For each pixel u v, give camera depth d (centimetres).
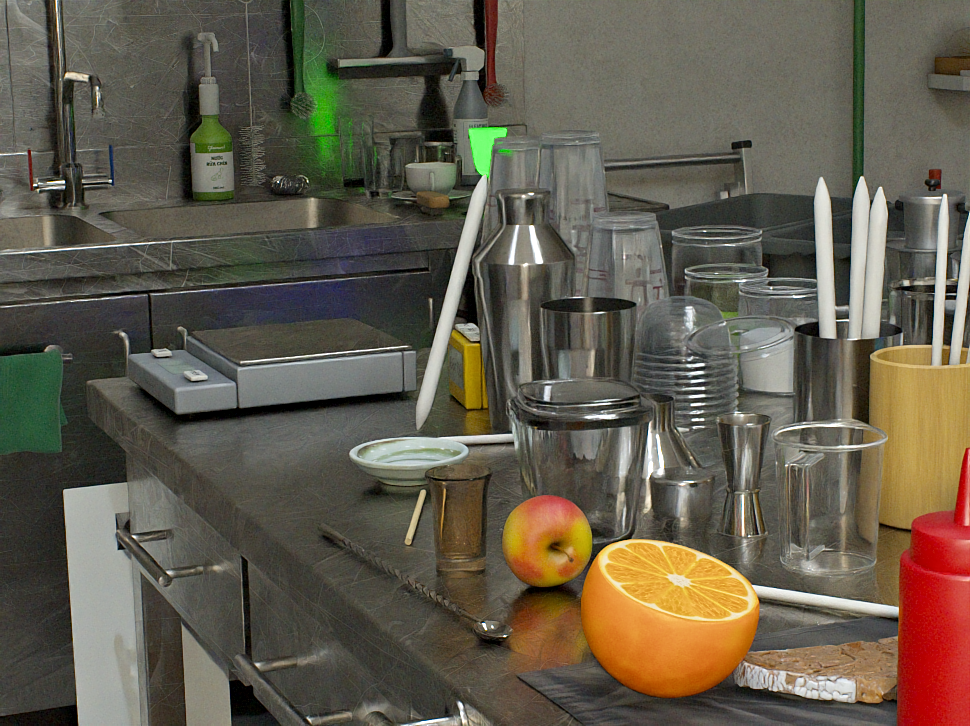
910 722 89.4
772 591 136.6
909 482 151.9
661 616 114.1
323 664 154.9
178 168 391.0
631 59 424.4
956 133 457.1
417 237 346.4
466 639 130.7
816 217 167.3
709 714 116.8
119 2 382.8
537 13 414.9
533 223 184.2
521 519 139.1
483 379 195.7
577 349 173.4
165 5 386.1
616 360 174.2
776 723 115.2
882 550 147.9
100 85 351.3
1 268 321.2
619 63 423.5
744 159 429.4
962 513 88.4
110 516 216.1
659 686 116.2
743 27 432.9
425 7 405.4
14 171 379.6
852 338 168.1
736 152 430.4
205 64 383.8
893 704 117.7
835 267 304.5
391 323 346.9
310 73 398.8
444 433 186.7
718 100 433.5
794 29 437.5
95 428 330.8
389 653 132.8
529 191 184.6
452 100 410.7
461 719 120.7
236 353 200.3
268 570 157.0
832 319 167.9
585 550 139.5
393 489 167.6
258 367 196.6
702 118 432.8
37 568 331.0
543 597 138.8
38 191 375.0
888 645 123.0
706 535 152.6
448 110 410.8
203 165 384.1
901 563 89.2
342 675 150.8
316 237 339.7
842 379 162.3
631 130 427.1
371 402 200.2
